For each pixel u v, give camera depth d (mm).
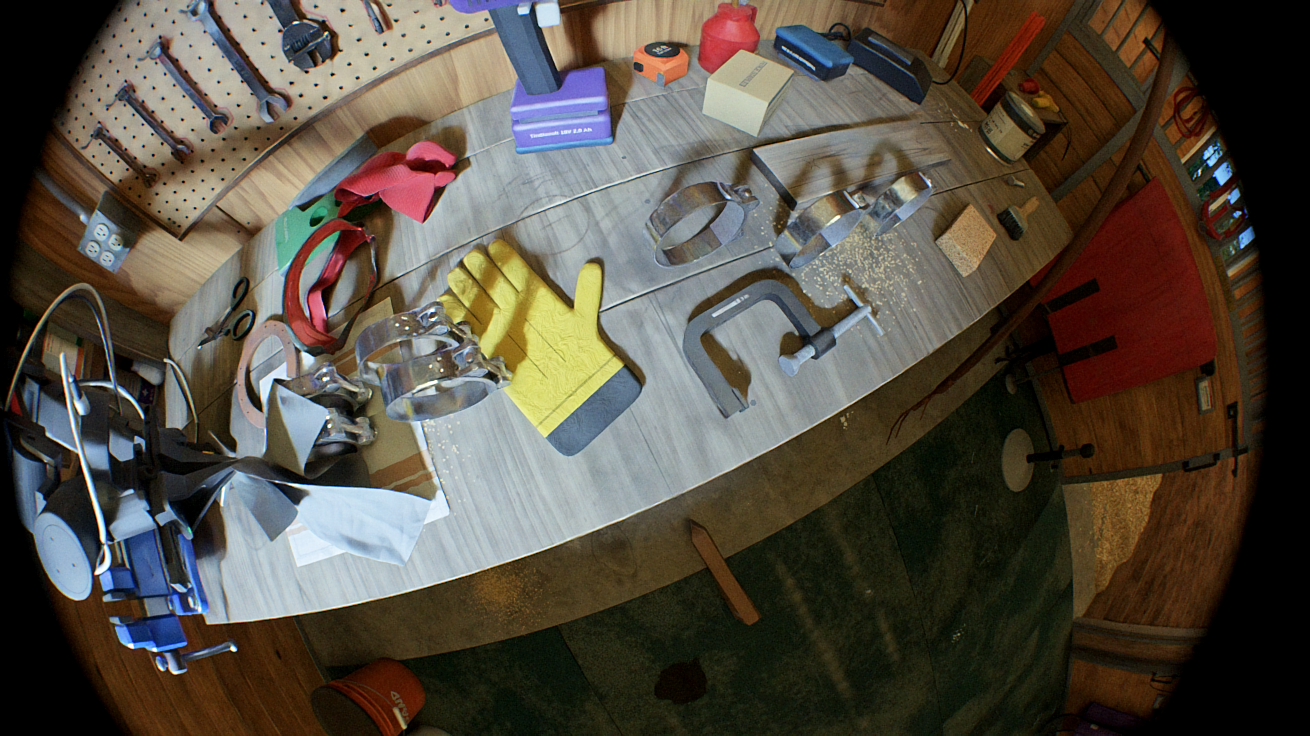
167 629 126
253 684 545
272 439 232
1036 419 1203
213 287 386
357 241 367
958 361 1278
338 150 403
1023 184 427
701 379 337
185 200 251
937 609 1019
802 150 396
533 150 408
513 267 368
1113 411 736
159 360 350
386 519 298
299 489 268
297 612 273
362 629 1012
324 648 967
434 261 379
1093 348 704
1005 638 926
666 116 432
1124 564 778
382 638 1009
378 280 374
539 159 413
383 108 388
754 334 355
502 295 360
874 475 1174
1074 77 426
